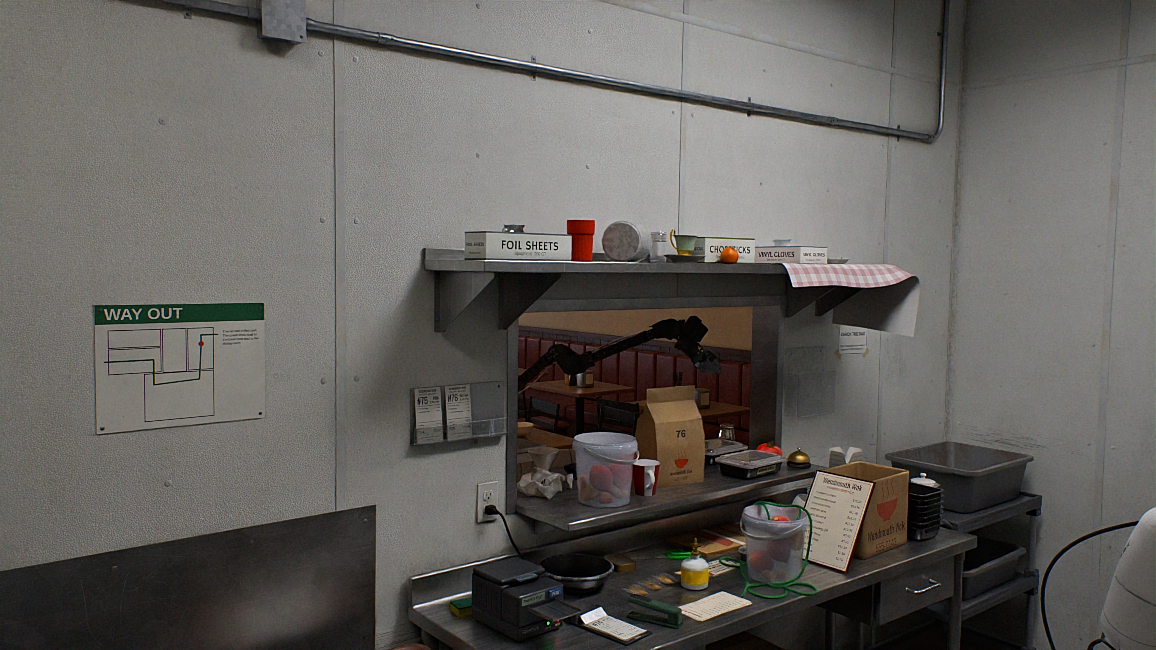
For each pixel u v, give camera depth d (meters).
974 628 4.155
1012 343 3.980
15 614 1.900
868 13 3.647
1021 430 3.962
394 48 2.356
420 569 2.497
